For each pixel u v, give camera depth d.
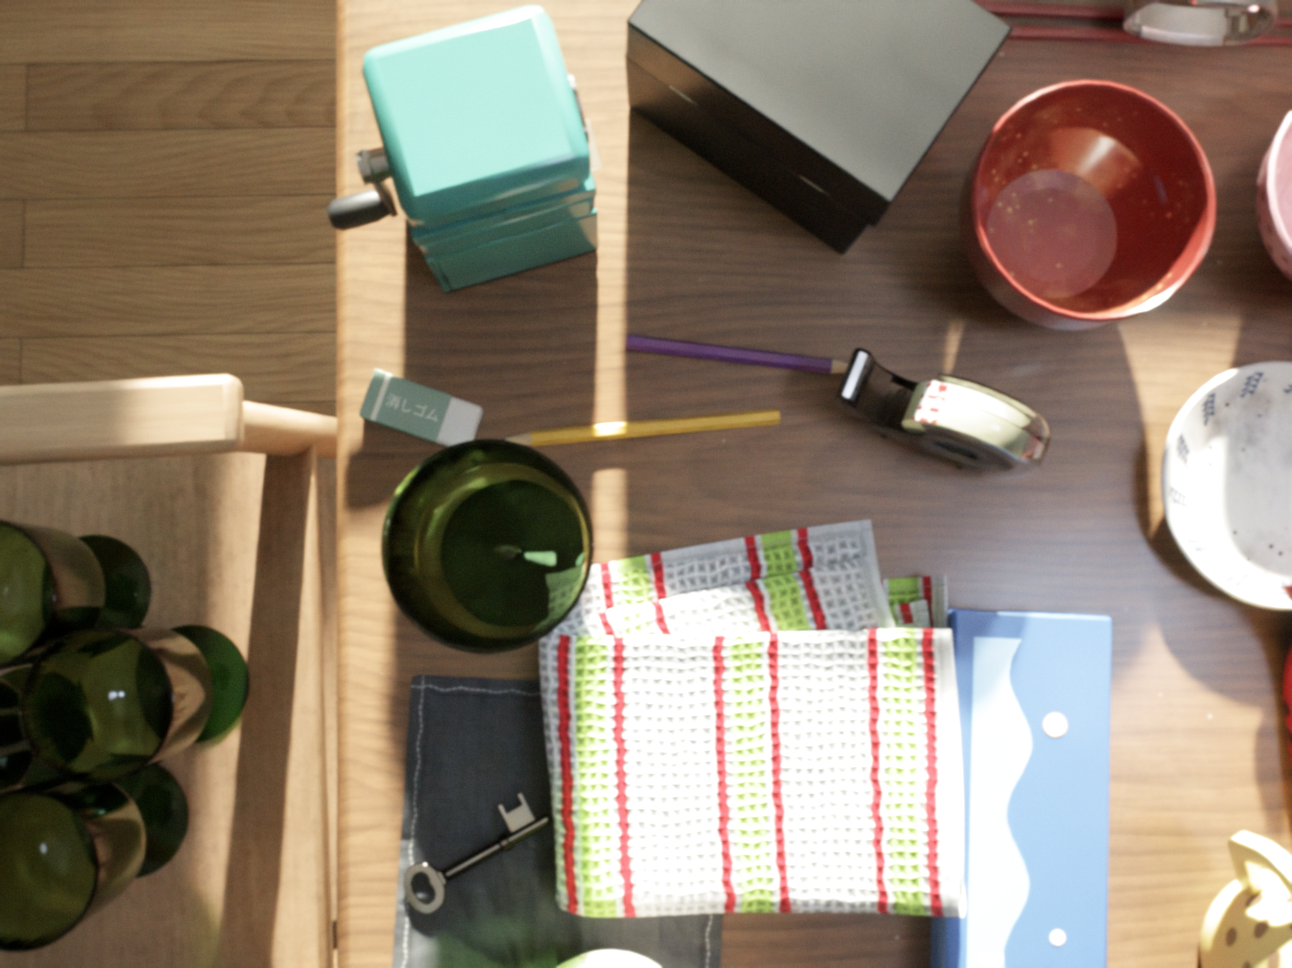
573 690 0.564
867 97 0.515
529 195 0.492
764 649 0.567
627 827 0.561
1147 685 0.589
